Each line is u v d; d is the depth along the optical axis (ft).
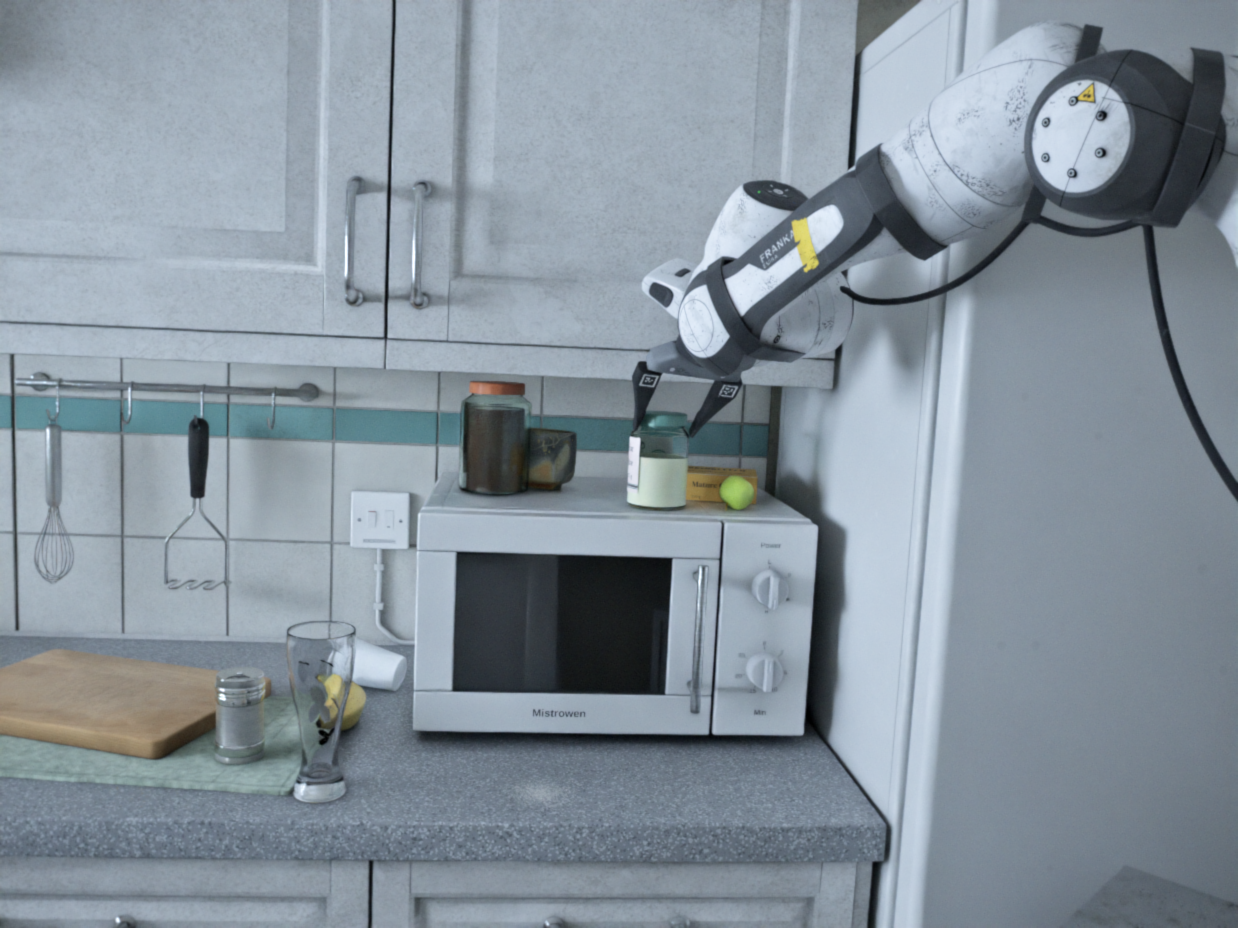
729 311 3.070
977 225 2.720
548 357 4.094
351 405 5.053
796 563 3.991
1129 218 2.183
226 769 3.597
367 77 3.906
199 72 3.857
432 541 3.864
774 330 3.143
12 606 5.024
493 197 3.999
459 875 3.383
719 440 5.225
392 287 4.001
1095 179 2.110
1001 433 3.100
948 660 3.168
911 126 2.705
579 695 3.980
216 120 3.881
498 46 3.937
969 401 3.081
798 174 4.082
